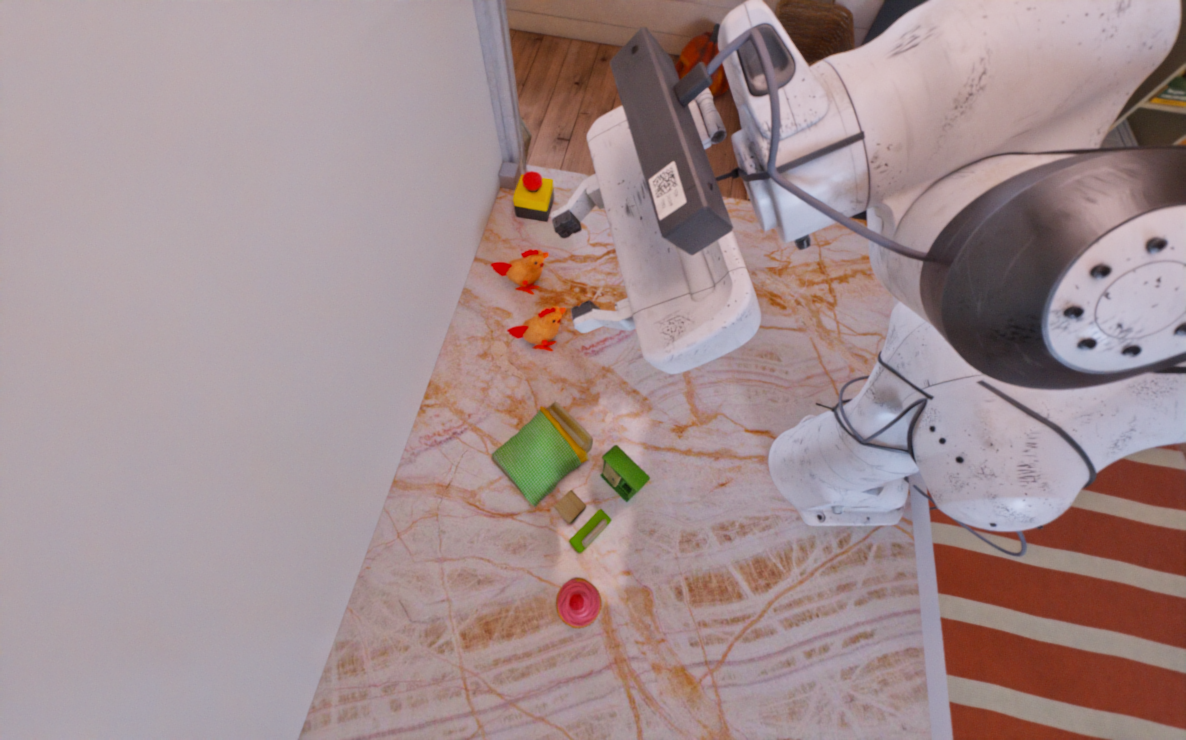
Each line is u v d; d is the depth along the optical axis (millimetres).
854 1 1964
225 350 375
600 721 611
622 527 711
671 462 754
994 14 205
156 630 360
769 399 804
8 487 253
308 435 500
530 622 655
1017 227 180
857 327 868
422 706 612
